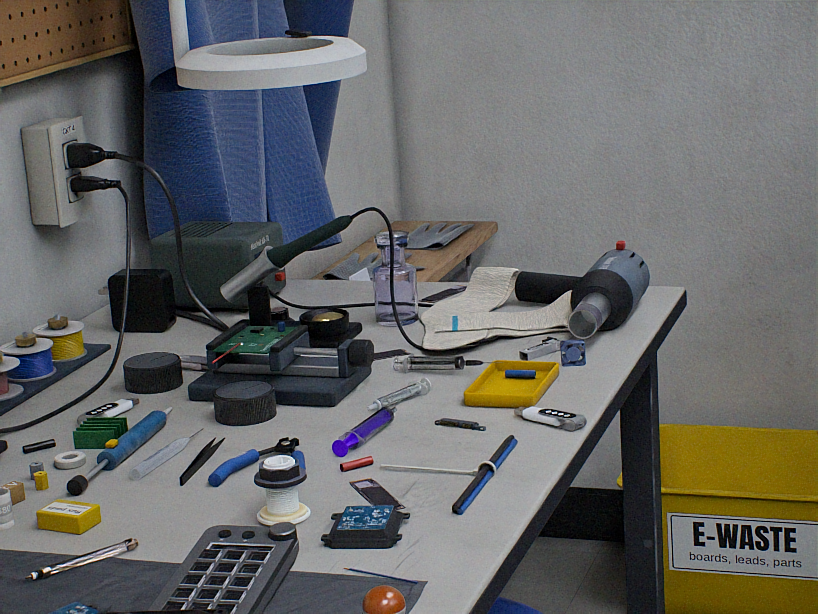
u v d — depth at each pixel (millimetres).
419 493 1468
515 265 3170
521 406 1647
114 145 2174
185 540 1402
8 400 1779
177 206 2179
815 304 3013
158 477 1548
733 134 2979
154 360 1808
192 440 1639
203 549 1310
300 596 1280
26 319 1988
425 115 3148
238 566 1285
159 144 2159
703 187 3021
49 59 1984
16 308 1967
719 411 3121
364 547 1361
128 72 2204
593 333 1821
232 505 1470
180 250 1977
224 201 2168
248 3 2339
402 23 3115
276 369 1731
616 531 3244
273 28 2388
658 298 2016
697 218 3039
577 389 1711
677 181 3032
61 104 2050
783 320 3039
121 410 1725
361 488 1485
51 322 1909
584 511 3254
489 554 1335
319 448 1594
